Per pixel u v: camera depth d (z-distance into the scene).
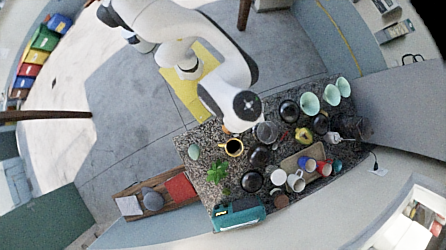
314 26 0.930
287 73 1.315
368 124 0.396
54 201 1.426
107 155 1.749
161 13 0.178
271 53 1.285
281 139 0.675
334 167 0.640
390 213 0.226
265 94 1.403
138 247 0.866
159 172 1.706
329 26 0.734
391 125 0.320
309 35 1.115
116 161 1.748
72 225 1.562
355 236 0.282
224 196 0.774
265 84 1.379
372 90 0.377
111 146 1.714
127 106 1.583
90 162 1.813
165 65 0.513
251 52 1.313
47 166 2.034
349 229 0.320
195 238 0.769
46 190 2.219
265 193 0.747
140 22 0.185
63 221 1.437
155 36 0.220
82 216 1.834
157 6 0.166
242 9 0.878
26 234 0.725
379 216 0.256
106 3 0.160
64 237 1.316
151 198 1.177
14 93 1.213
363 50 0.536
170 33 0.221
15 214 0.669
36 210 1.048
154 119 1.583
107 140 1.704
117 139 1.684
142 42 1.180
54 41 1.264
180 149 0.747
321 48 1.080
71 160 1.870
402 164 0.273
